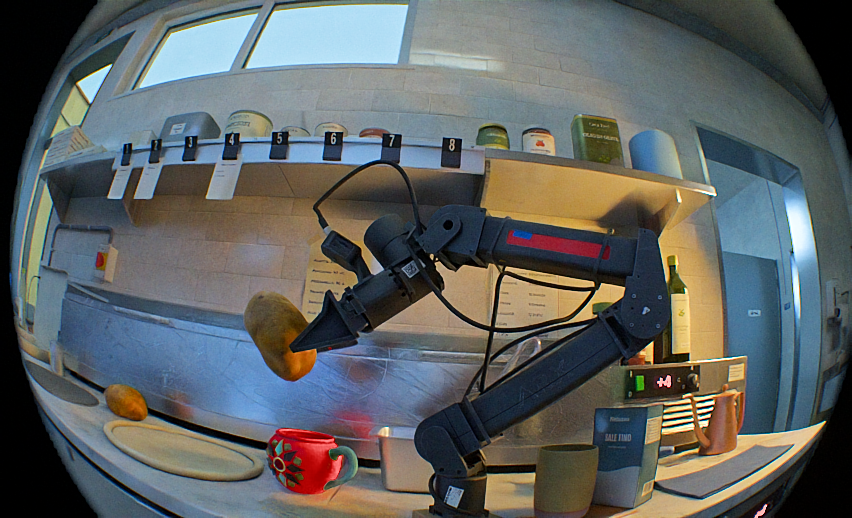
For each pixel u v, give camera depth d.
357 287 0.524
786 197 1.706
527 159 1.026
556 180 1.100
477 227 0.512
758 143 1.545
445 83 1.470
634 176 1.035
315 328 0.474
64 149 1.004
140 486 0.319
